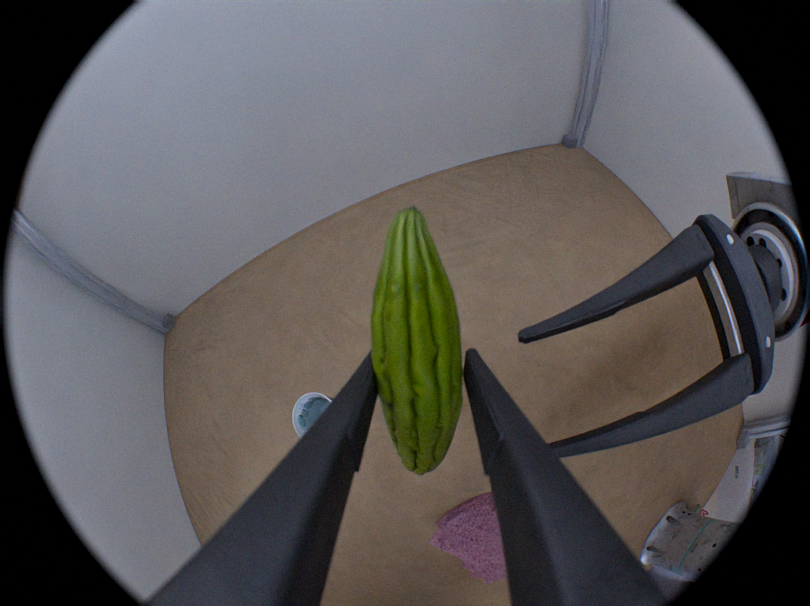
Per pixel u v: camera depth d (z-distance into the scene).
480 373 0.081
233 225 0.427
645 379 0.258
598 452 0.237
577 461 0.242
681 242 0.060
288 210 0.472
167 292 0.447
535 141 0.523
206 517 0.256
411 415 0.083
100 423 0.150
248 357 0.416
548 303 0.358
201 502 0.275
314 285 0.456
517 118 0.443
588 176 0.467
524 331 0.100
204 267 0.468
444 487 0.272
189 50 0.091
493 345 0.349
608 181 0.451
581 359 0.308
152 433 0.310
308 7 0.130
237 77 0.187
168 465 0.303
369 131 0.389
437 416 0.085
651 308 0.302
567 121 0.466
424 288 0.068
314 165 0.408
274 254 0.521
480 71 0.316
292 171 0.397
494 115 0.426
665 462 0.171
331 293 0.440
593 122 0.421
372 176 0.489
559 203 0.441
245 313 0.464
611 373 0.284
